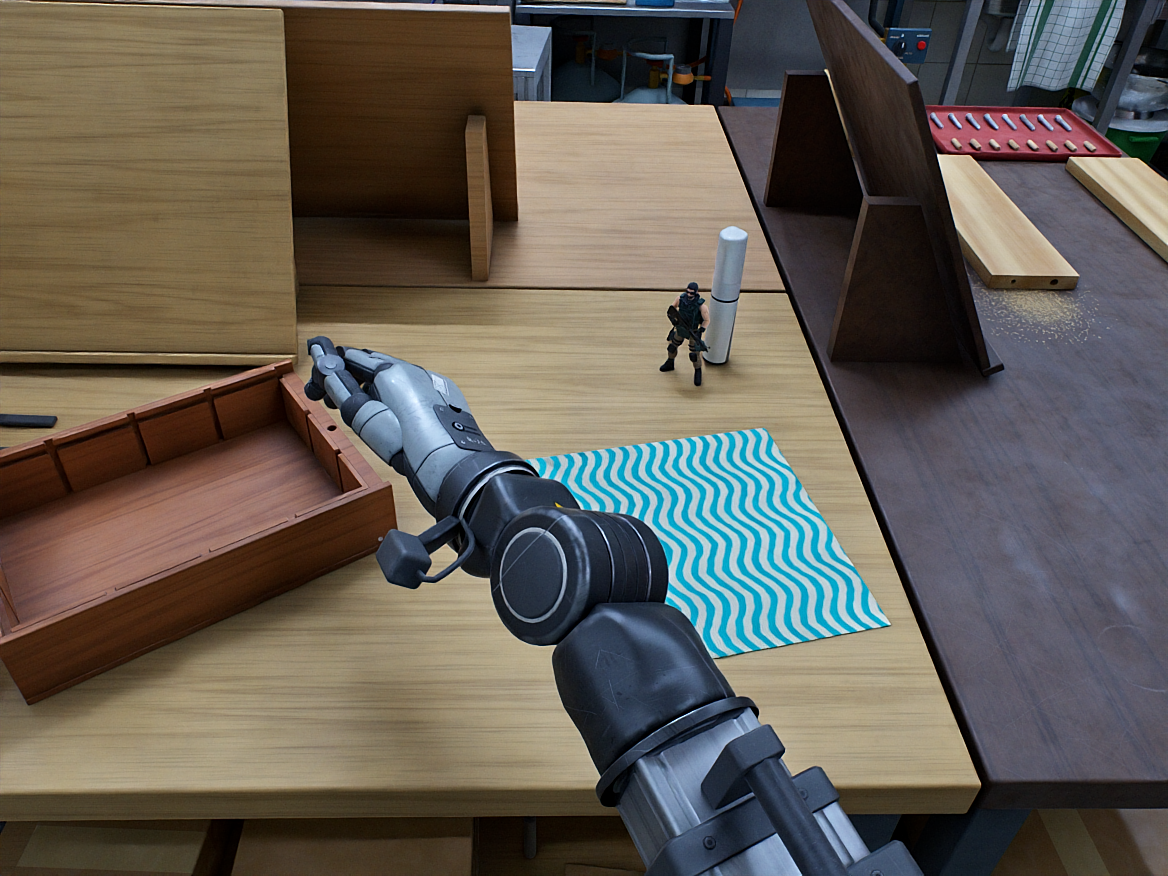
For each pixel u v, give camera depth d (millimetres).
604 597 440
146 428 764
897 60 785
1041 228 1217
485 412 870
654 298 1045
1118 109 3007
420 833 1000
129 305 892
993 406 902
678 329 889
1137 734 617
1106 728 620
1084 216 1250
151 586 614
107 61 851
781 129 1178
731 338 929
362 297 1027
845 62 1013
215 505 751
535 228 1173
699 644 432
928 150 783
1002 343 993
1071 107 3249
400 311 1006
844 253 1145
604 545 446
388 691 625
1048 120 1529
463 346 956
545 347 959
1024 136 1468
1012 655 665
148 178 871
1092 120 3015
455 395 581
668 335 910
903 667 654
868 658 659
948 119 1519
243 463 792
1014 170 1368
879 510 785
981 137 1459
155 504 749
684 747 393
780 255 1136
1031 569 732
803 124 1175
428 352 945
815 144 1192
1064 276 1080
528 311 1014
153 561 701
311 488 770
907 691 638
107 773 572
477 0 2112
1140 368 963
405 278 1063
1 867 1117
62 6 841
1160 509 793
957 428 873
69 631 594
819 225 1204
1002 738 611
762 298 1052
